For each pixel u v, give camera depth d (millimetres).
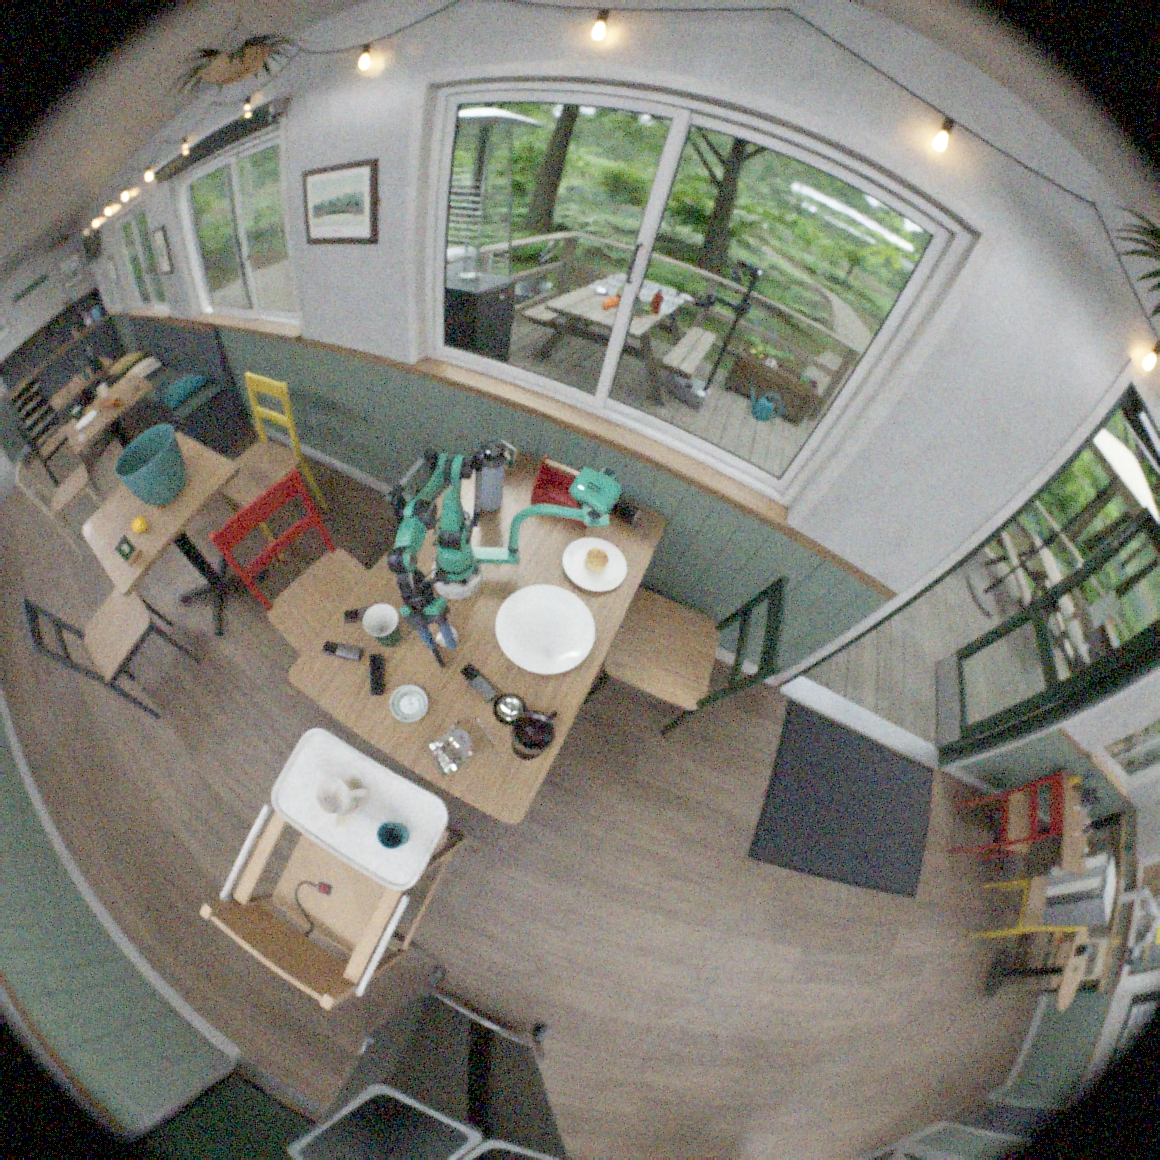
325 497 2113
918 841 1574
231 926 456
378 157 690
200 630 1533
